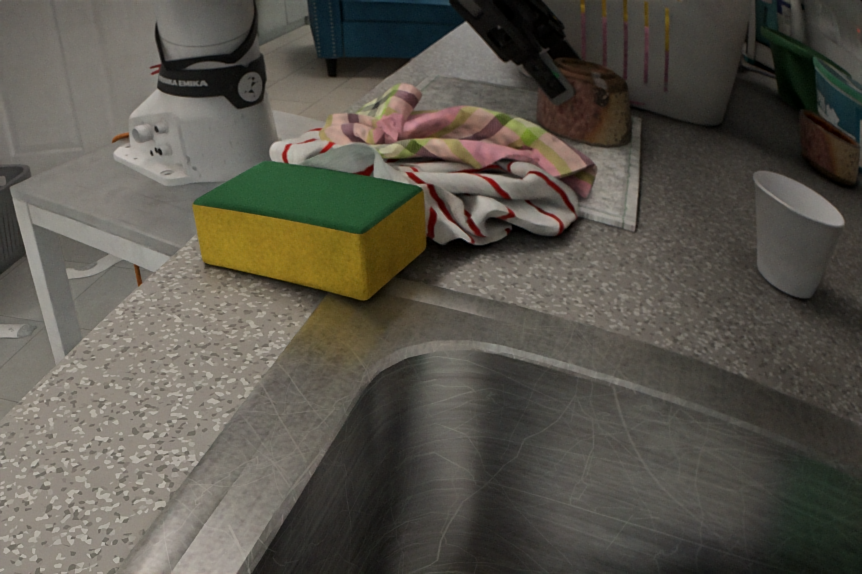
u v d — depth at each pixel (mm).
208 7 725
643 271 369
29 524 295
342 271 350
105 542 285
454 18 3033
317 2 3069
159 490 298
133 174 929
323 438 303
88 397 340
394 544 400
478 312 347
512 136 427
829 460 265
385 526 388
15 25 2054
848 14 465
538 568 395
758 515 303
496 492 379
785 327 330
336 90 3238
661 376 307
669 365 310
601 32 518
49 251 1022
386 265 355
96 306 2116
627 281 363
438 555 416
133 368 350
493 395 345
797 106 653
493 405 349
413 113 479
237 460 298
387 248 351
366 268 343
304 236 350
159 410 328
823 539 287
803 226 307
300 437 304
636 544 353
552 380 325
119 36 2041
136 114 909
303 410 314
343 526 340
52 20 2033
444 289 360
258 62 801
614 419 319
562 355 321
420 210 363
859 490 261
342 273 351
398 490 379
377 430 346
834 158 460
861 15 386
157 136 895
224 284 388
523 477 365
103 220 852
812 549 294
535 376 328
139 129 890
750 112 606
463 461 375
